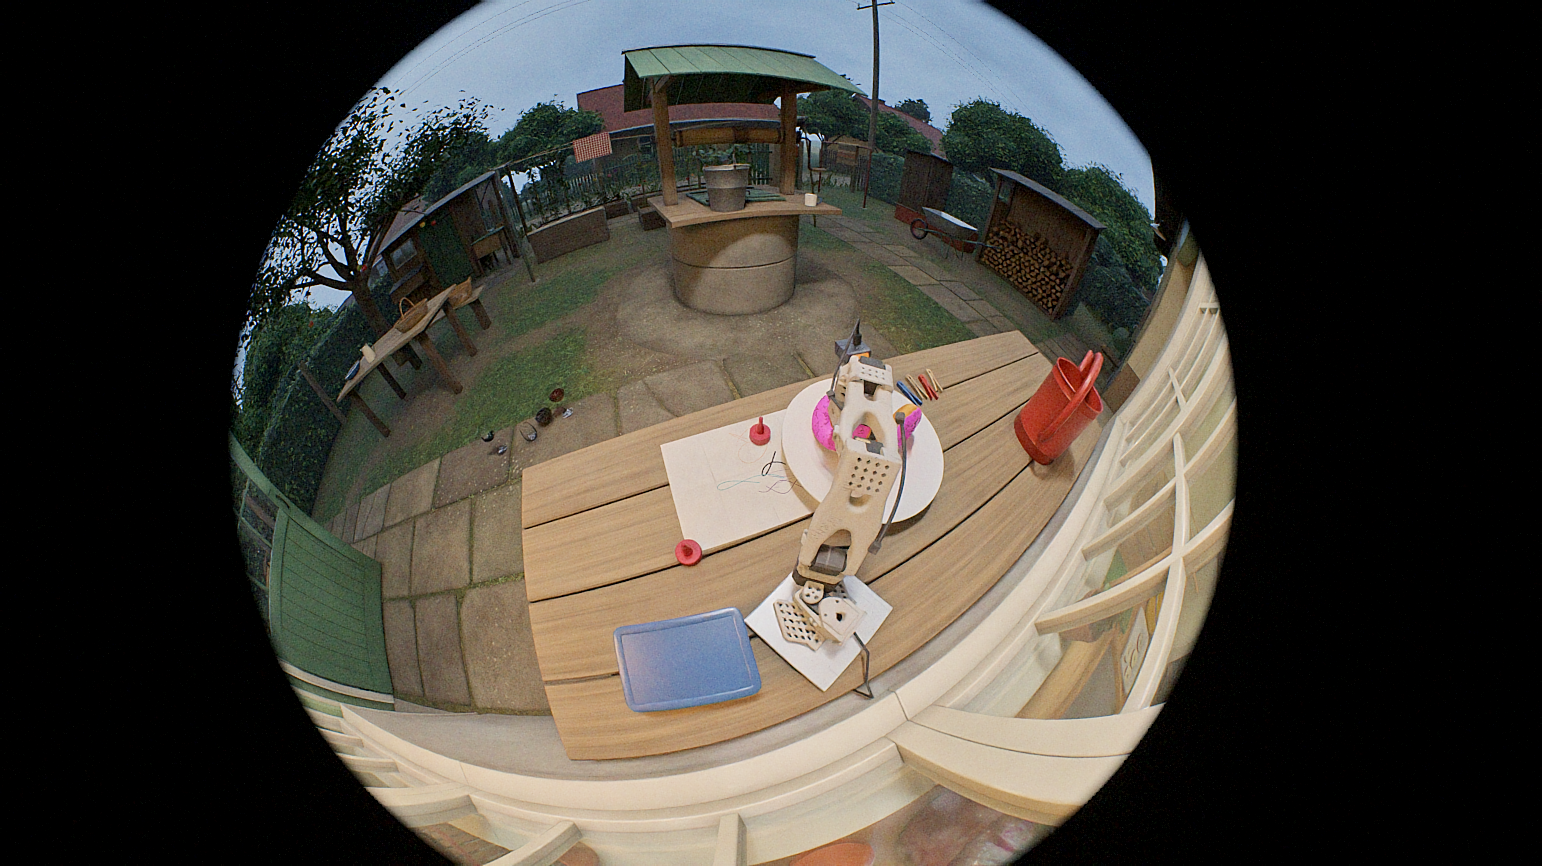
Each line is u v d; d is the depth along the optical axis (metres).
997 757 0.079
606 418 1.657
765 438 0.535
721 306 2.154
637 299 2.453
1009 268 2.997
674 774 0.226
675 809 0.180
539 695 0.810
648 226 3.827
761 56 0.793
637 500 0.491
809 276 2.614
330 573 0.489
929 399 0.602
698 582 0.413
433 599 0.980
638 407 1.693
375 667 0.500
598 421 1.647
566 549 0.440
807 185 6.506
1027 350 0.747
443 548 1.164
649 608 0.390
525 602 1.057
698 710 0.303
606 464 0.534
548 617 0.371
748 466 0.522
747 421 0.579
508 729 0.477
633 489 0.503
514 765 0.221
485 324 2.490
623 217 4.732
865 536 0.259
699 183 3.806
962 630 0.355
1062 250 2.106
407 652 0.738
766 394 0.618
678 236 1.821
